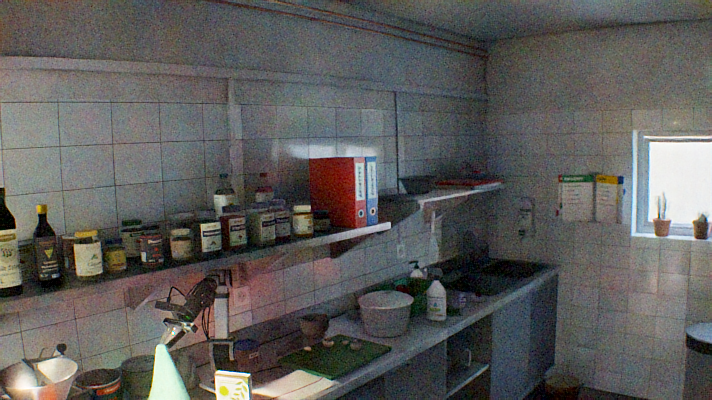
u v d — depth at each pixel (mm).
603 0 2755
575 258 3763
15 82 1636
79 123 1821
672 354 3352
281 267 2592
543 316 3668
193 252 2021
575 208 3632
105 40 1874
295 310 2673
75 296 1506
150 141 2044
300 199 2670
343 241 2775
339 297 2897
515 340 3316
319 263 2790
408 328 2658
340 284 2919
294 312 2651
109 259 1662
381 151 3142
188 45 2148
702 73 3086
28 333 1698
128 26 1940
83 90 1824
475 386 3159
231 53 2314
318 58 2721
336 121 2843
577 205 3629
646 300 3452
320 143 2760
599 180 3554
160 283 1819
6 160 1630
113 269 1665
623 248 3532
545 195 3870
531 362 3554
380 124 3125
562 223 3805
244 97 2382
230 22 2299
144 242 1743
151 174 2054
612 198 3428
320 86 2741
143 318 2044
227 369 2007
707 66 3060
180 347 2176
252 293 2462
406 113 3315
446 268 3722
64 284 1544
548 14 3136
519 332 3357
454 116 3751
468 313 2849
